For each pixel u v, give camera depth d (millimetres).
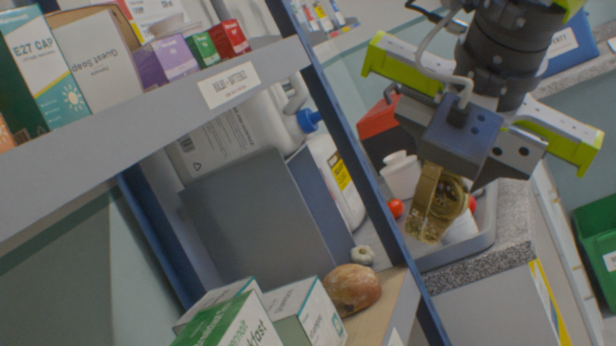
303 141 1471
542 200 2051
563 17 471
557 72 2522
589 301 2371
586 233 2951
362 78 3040
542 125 543
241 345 776
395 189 1826
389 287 1169
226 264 1431
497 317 1281
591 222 2937
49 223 1131
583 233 2878
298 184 1503
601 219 2922
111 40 743
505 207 1436
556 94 2854
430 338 1278
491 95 512
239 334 782
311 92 1196
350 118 2818
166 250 1358
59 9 1262
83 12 1028
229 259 1426
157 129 663
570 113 2863
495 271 1254
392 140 2187
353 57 3022
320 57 2765
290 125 1364
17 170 480
